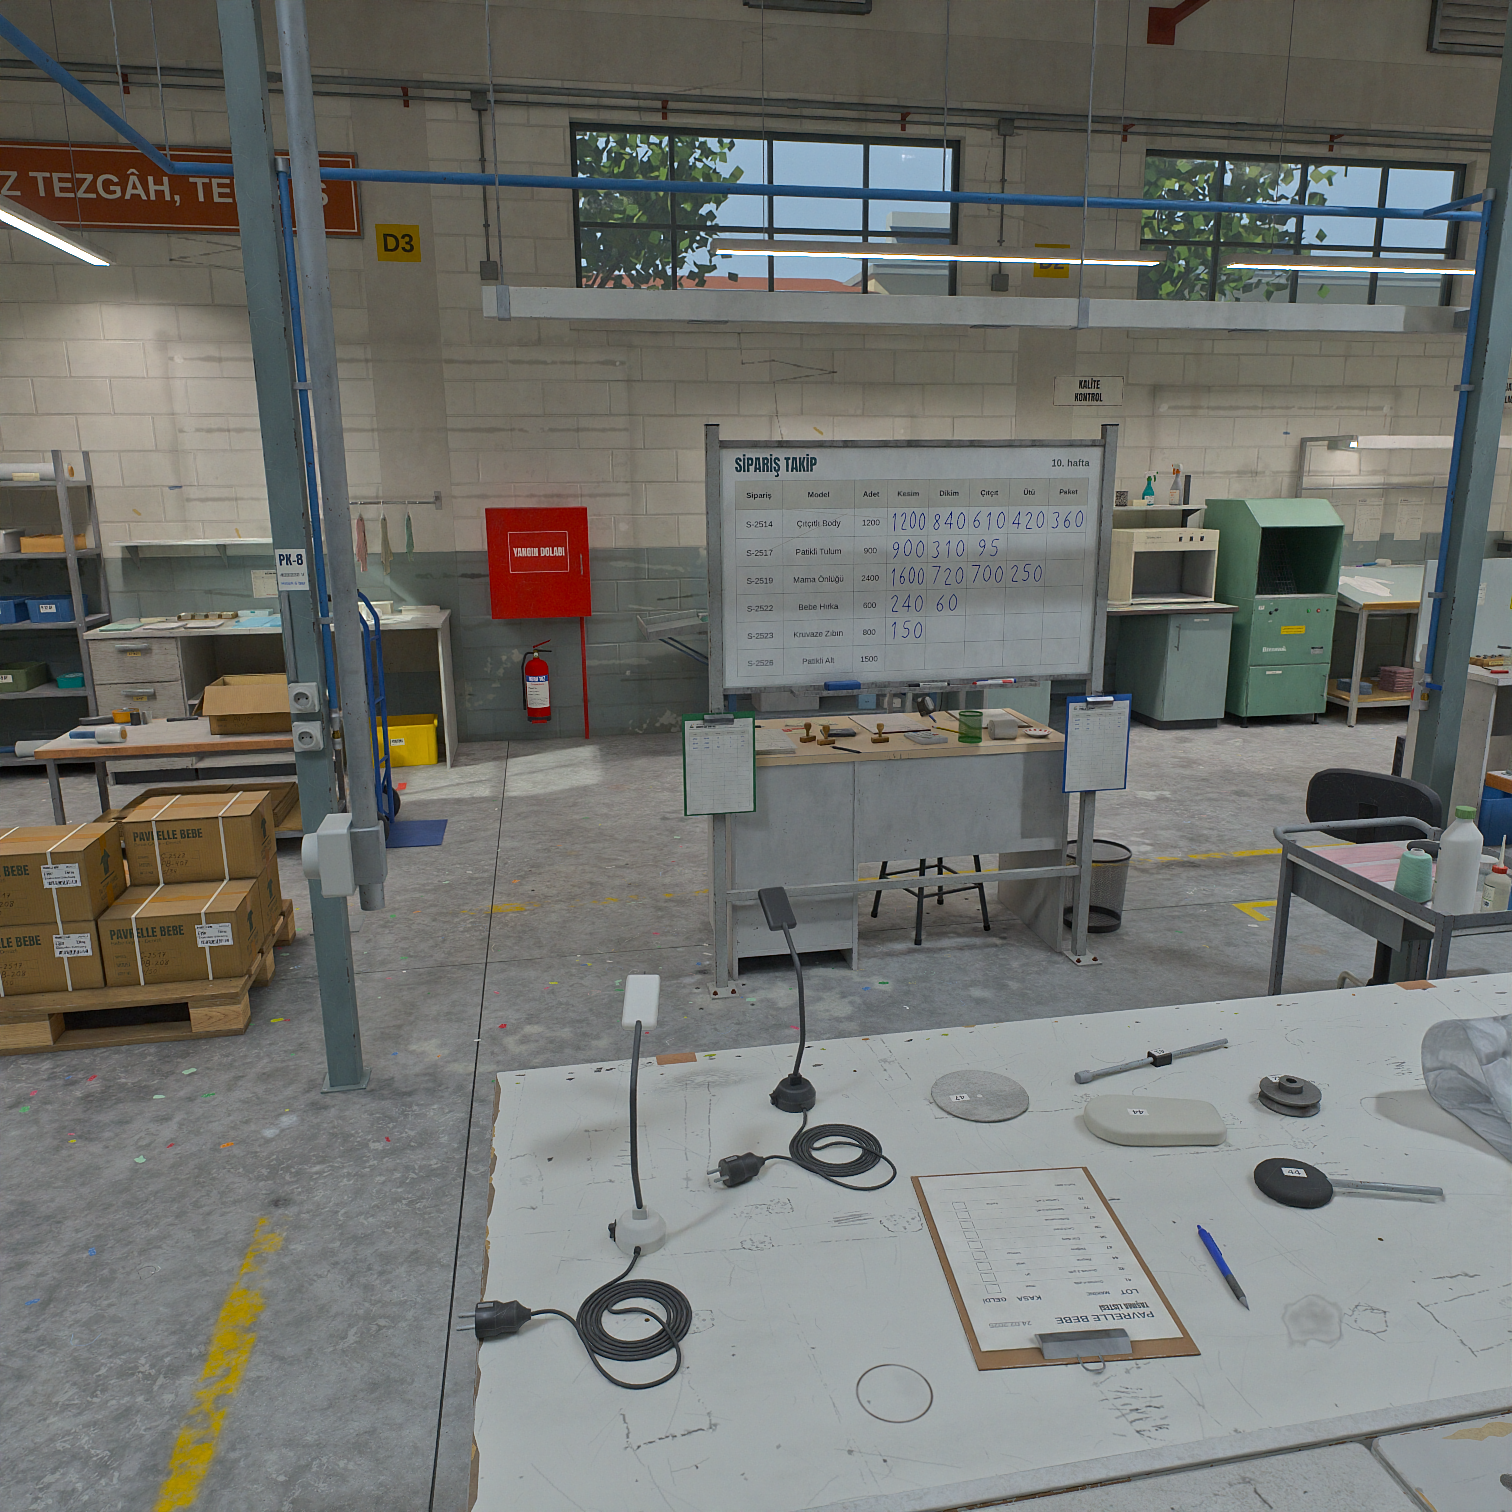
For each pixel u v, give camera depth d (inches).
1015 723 153.99
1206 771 256.08
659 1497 39.63
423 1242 100.44
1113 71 282.12
